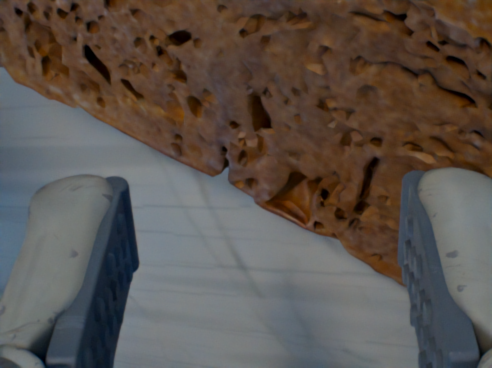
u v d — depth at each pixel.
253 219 0.222
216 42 0.169
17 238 0.286
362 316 0.227
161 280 0.261
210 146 0.191
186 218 0.235
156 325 0.279
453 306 0.109
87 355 0.107
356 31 0.154
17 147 0.252
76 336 0.108
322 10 0.153
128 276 0.133
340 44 0.158
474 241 0.117
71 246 0.119
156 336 0.284
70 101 0.200
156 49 0.179
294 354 0.253
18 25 0.194
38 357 0.108
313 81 0.164
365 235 0.186
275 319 0.246
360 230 0.186
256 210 0.219
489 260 0.115
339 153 0.175
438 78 0.152
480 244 0.117
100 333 0.116
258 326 0.252
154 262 0.256
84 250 0.119
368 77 0.159
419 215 0.124
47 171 0.252
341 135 0.171
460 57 0.147
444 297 0.111
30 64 0.199
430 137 0.162
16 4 0.189
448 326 0.107
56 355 0.105
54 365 0.105
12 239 0.288
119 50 0.186
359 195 0.178
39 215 0.126
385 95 0.160
